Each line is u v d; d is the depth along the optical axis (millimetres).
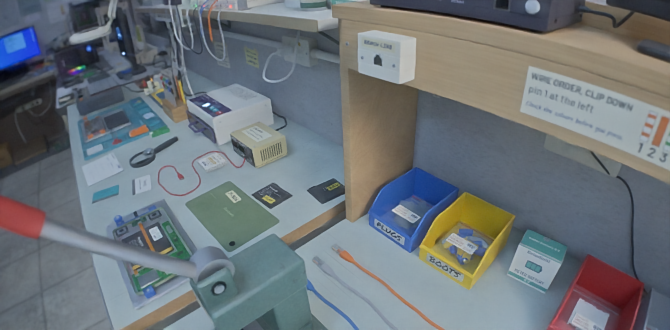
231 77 1302
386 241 589
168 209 696
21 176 2274
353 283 515
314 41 821
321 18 513
